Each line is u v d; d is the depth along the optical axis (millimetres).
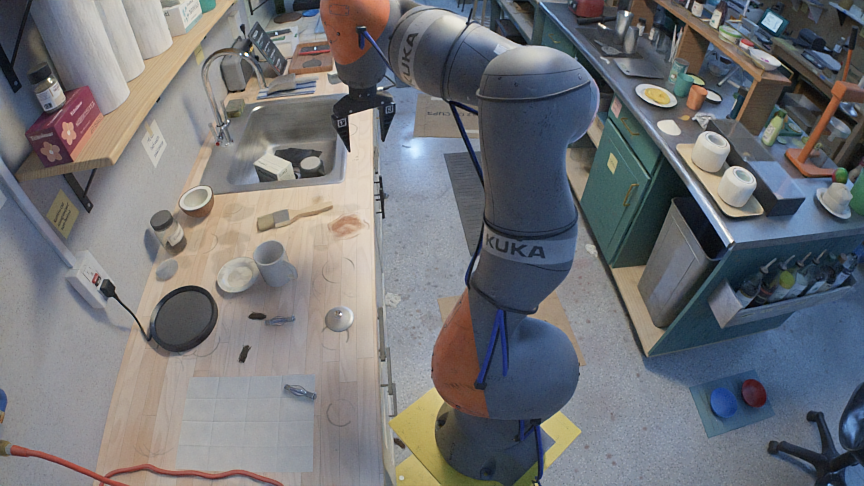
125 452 727
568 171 2574
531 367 595
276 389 849
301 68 1755
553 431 938
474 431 765
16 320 558
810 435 1502
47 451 570
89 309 777
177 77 1235
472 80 602
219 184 1285
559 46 2389
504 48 587
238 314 971
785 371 1743
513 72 466
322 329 950
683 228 1535
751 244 1140
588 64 2273
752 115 1443
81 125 599
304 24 2156
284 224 1160
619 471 1515
